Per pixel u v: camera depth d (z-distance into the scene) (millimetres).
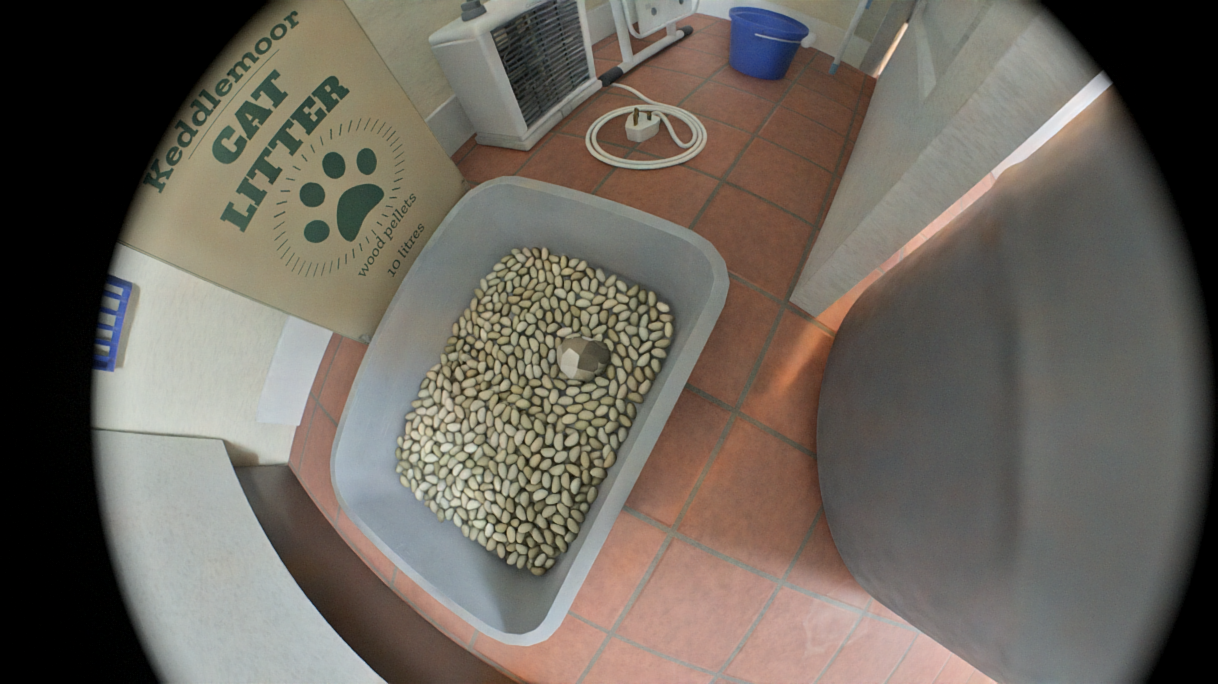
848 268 236
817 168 373
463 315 340
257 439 255
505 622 230
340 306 238
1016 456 80
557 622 219
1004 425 89
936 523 134
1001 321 90
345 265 221
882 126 217
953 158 92
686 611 314
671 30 381
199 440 137
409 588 314
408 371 297
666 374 260
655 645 310
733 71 405
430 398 317
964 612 108
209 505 114
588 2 311
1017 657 60
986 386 102
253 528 159
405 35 147
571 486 305
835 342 295
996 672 80
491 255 335
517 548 296
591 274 338
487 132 347
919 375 156
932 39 112
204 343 129
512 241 342
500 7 153
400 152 204
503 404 316
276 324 243
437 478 310
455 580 244
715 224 359
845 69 423
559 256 351
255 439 251
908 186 131
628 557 321
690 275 284
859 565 241
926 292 157
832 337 344
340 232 194
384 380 269
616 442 318
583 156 374
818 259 280
